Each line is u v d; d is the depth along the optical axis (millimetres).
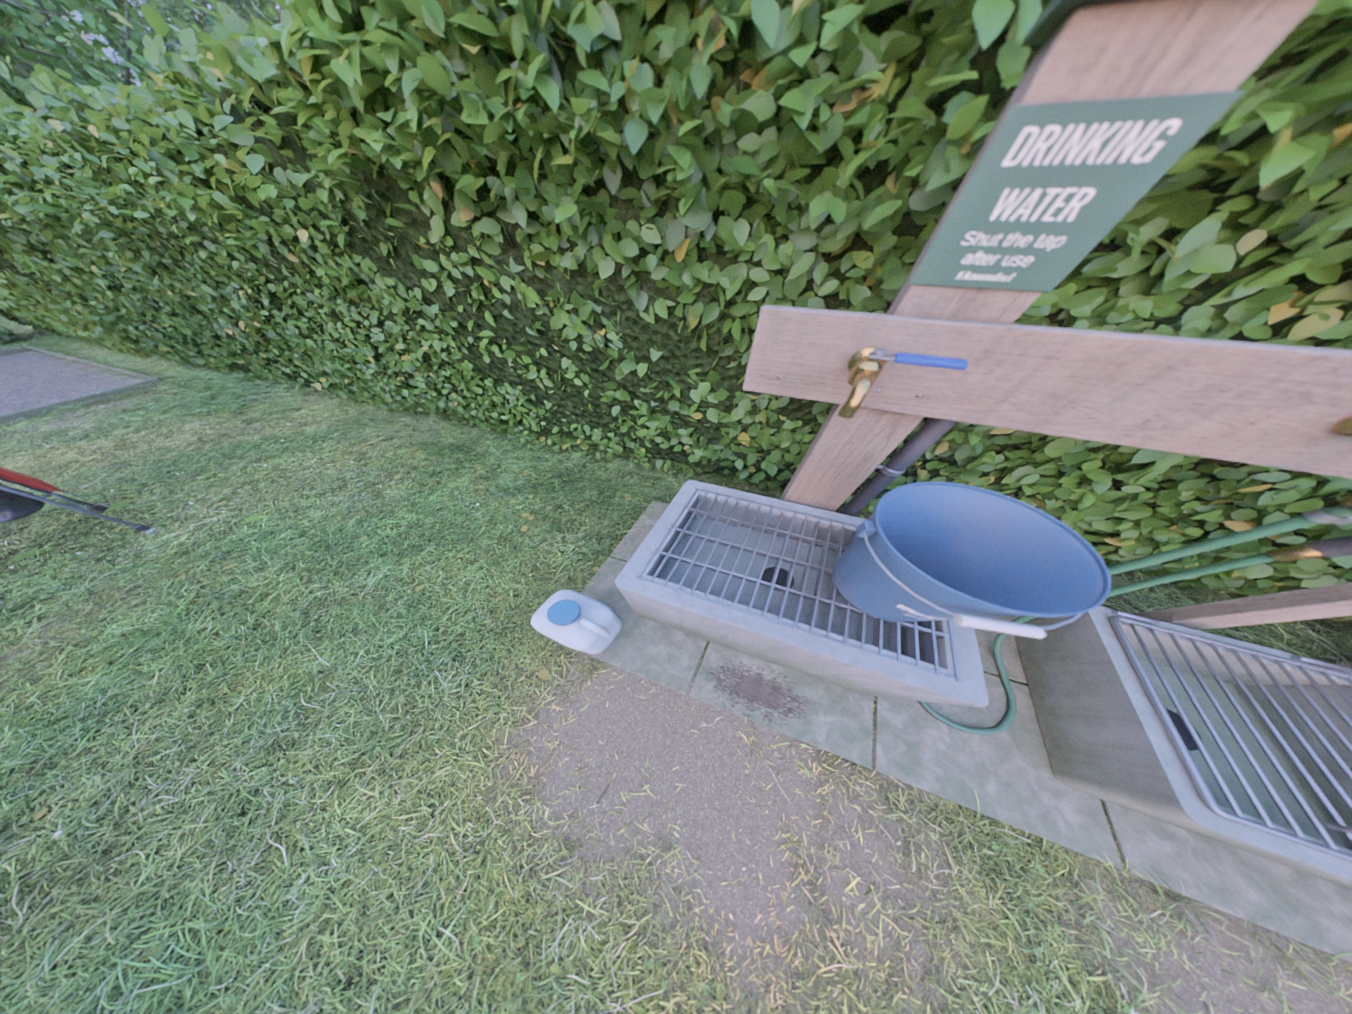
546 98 470
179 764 718
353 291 1097
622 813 658
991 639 912
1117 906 571
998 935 548
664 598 630
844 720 771
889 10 383
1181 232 438
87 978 518
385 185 752
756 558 861
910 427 548
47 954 533
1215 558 846
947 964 528
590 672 856
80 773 707
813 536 750
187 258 1228
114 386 2167
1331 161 348
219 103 702
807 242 560
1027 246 328
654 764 715
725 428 1051
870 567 494
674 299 752
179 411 1920
